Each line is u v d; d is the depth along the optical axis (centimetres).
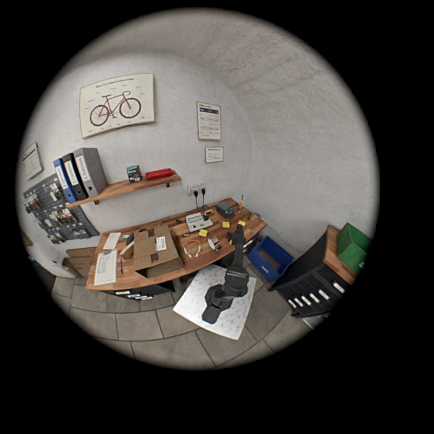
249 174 136.2
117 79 28.4
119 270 41.1
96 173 42.6
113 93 33.2
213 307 31.7
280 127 66.2
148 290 48.7
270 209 114.6
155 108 55.7
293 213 81.1
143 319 37.9
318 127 32.1
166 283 66.8
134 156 64.9
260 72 32.9
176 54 33.8
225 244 65.8
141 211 85.9
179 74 47.0
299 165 67.4
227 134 92.1
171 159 79.7
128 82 33.9
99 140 45.7
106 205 66.8
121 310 38.7
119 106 40.7
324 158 39.3
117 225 78.5
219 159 96.5
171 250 47.2
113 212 72.3
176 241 70.7
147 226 85.0
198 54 33.6
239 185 135.6
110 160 56.2
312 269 25.8
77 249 55.6
